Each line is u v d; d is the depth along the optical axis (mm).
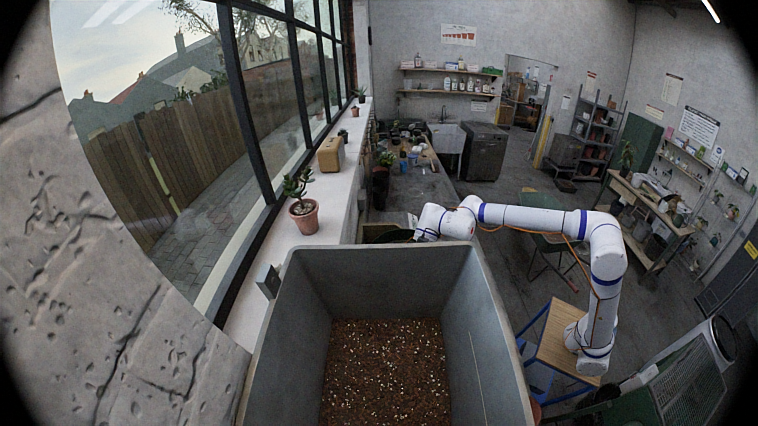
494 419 168
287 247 586
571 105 3130
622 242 421
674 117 1583
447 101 3379
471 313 287
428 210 909
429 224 893
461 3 2336
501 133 3048
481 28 2557
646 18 1292
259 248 583
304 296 329
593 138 3068
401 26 2647
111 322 61
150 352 83
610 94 2785
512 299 1878
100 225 64
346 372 321
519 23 2394
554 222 657
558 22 2215
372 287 364
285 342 250
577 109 3154
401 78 3174
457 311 331
